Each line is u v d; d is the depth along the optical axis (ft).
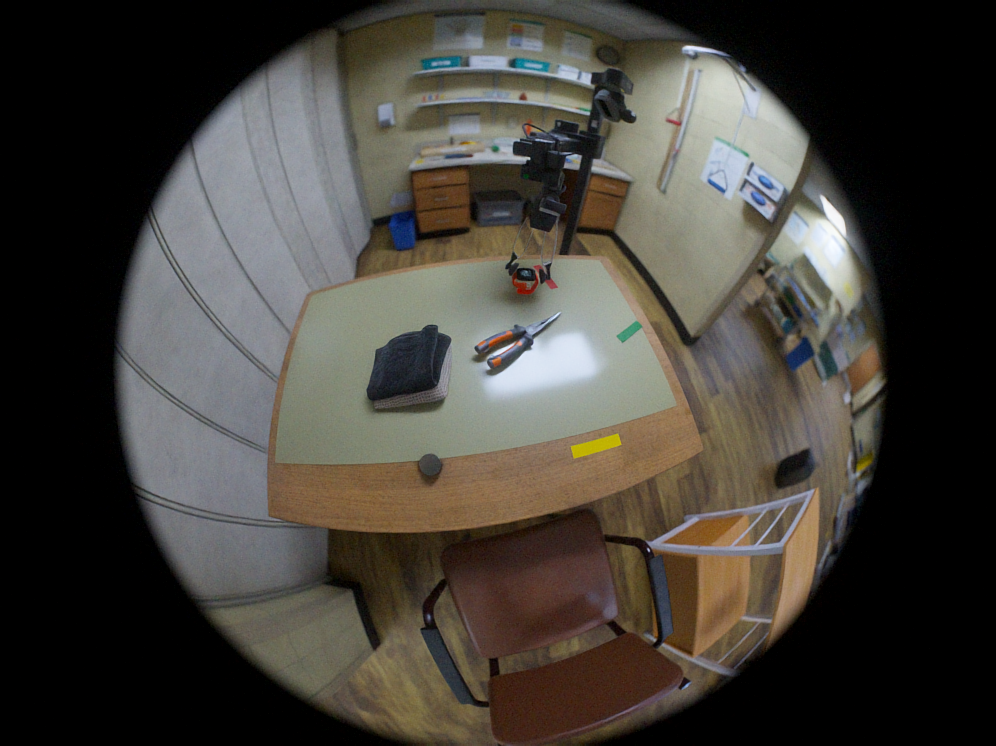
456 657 1.855
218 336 1.346
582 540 1.882
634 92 2.930
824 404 4.420
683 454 1.444
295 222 2.766
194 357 0.994
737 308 6.442
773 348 5.667
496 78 3.295
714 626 0.894
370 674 1.218
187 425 0.820
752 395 4.503
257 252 1.950
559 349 1.834
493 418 1.551
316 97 1.581
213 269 1.146
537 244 6.637
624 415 1.592
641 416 1.591
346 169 4.128
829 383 5.299
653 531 3.075
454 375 1.685
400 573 2.658
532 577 1.694
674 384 1.741
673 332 5.310
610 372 1.759
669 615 0.875
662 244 5.098
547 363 1.768
